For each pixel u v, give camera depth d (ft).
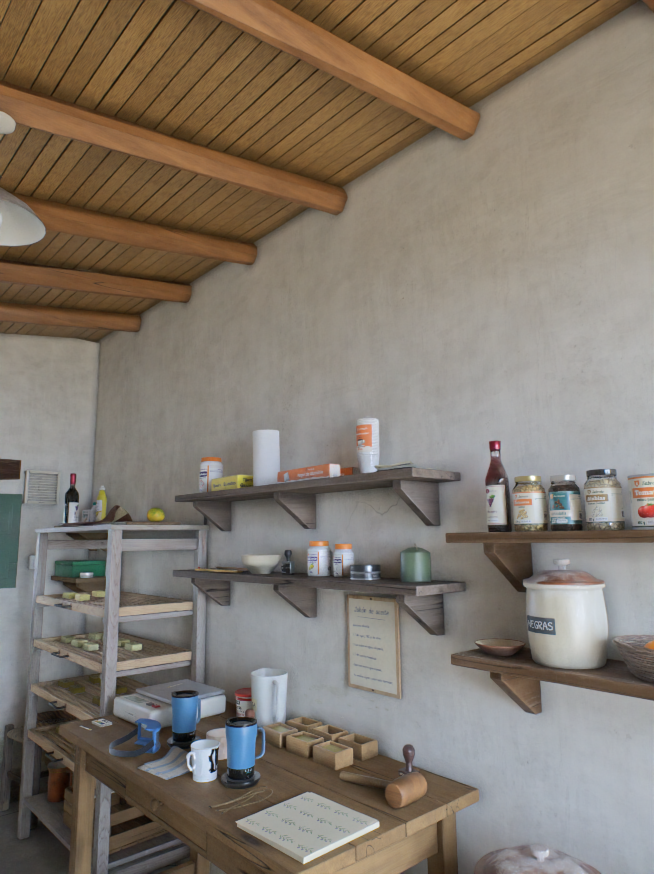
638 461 4.784
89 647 9.508
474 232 6.207
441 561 6.096
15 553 11.614
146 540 8.772
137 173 6.944
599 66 5.366
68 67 5.179
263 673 7.610
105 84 5.413
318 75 5.623
